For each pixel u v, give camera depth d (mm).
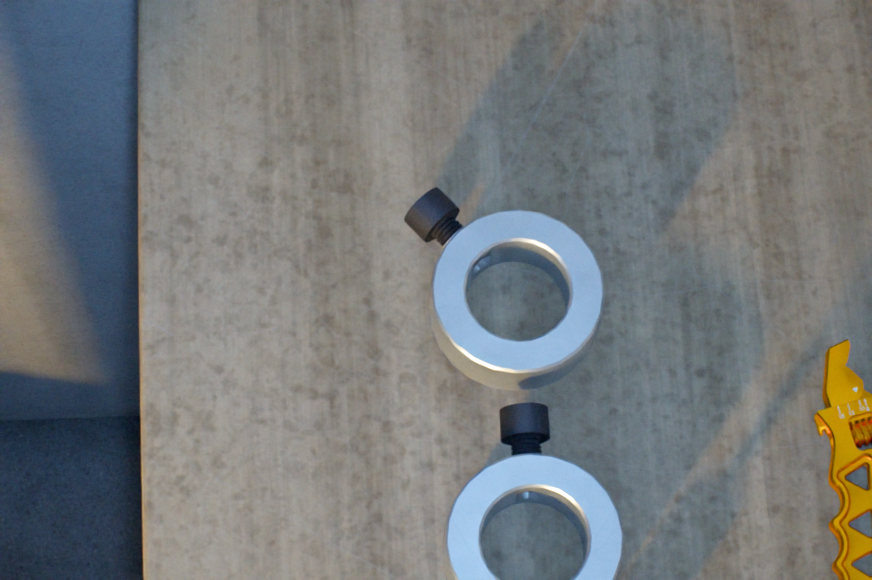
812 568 900
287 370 923
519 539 901
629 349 929
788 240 947
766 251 945
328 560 896
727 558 900
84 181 1378
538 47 974
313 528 901
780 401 923
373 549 898
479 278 938
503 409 901
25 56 1215
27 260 1496
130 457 1817
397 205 948
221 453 910
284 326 929
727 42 978
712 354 929
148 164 952
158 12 976
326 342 927
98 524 1797
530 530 903
